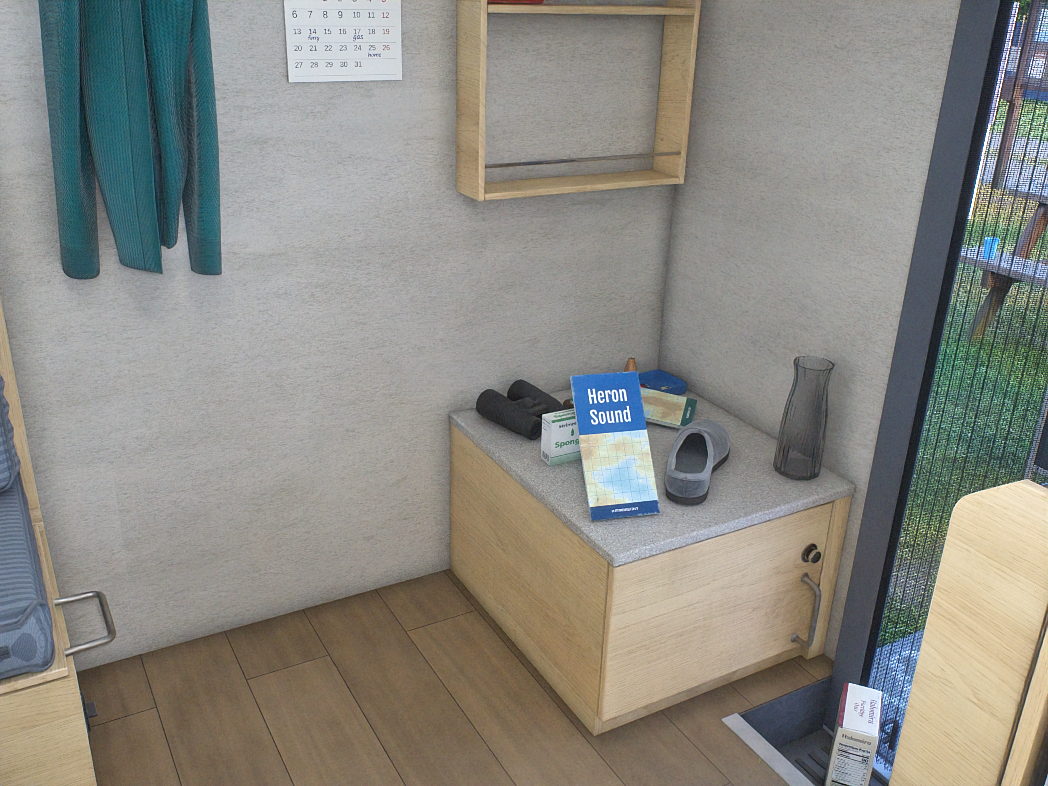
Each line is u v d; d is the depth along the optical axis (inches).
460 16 63.77
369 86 63.17
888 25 58.15
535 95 69.24
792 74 65.36
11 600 45.25
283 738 62.60
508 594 71.57
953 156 54.32
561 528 62.72
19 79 53.52
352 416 71.27
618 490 61.51
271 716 64.39
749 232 71.55
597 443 61.96
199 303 62.80
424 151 66.64
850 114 61.72
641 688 63.22
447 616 74.91
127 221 53.52
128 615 68.19
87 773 49.46
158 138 54.64
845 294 64.57
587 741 63.21
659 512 61.76
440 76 65.28
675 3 70.69
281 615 74.37
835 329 65.86
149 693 66.03
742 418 75.74
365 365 70.29
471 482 73.99
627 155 70.76
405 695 66.65
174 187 54.71
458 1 63.66
